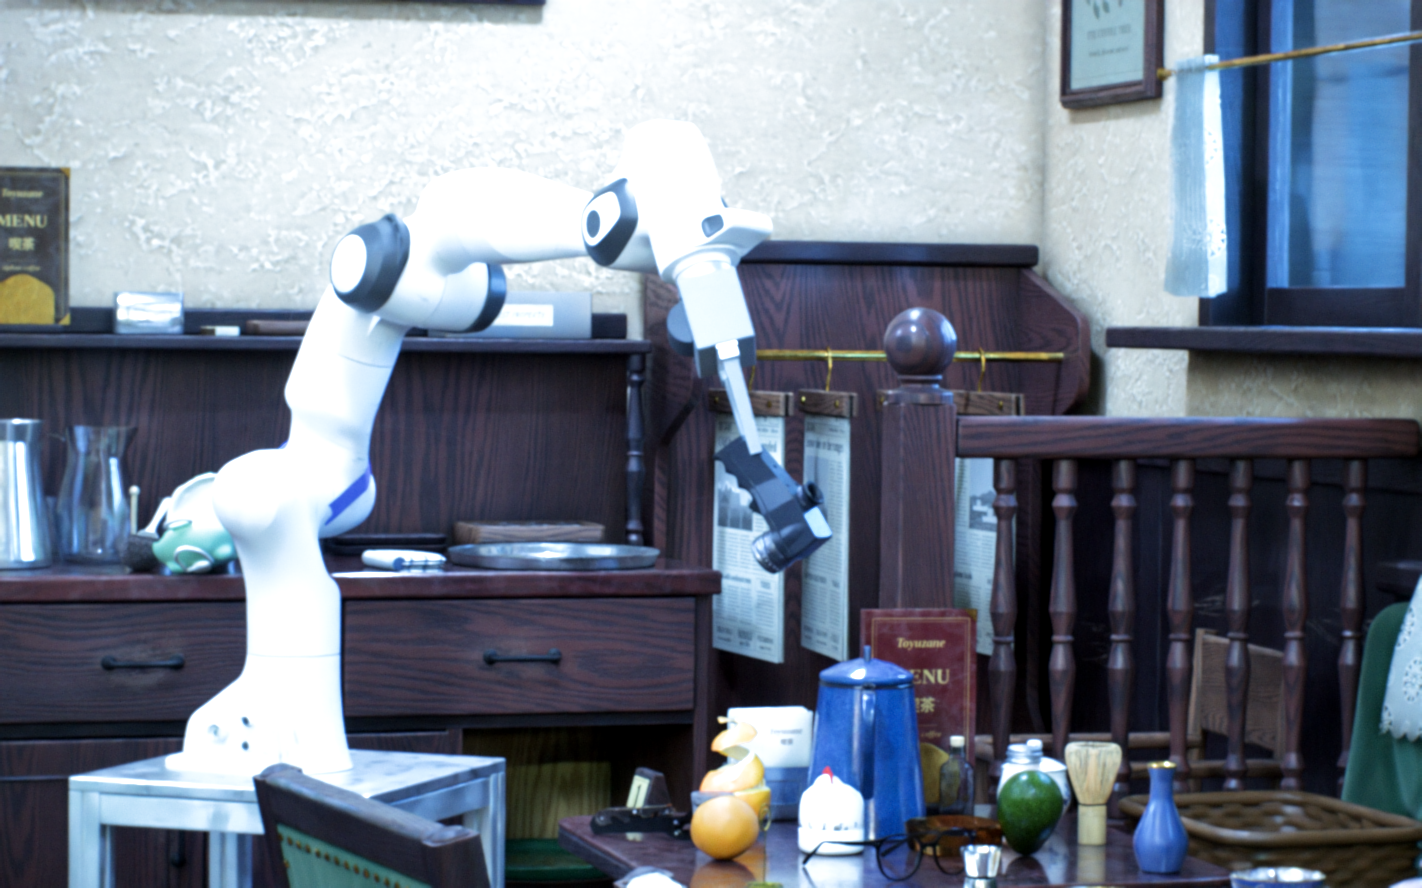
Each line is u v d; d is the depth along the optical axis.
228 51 5.455
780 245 5.658
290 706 4.430
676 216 3.941
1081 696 5.667
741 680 5.685
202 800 4.323
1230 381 5.165
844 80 5.733
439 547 5.447
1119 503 4.480
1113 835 4.139
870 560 5.737
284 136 5.485
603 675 5.149
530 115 5.591
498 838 4.602
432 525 5.539
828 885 3.749
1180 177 5.165
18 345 5.215
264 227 5.482
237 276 5.473
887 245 5.708
